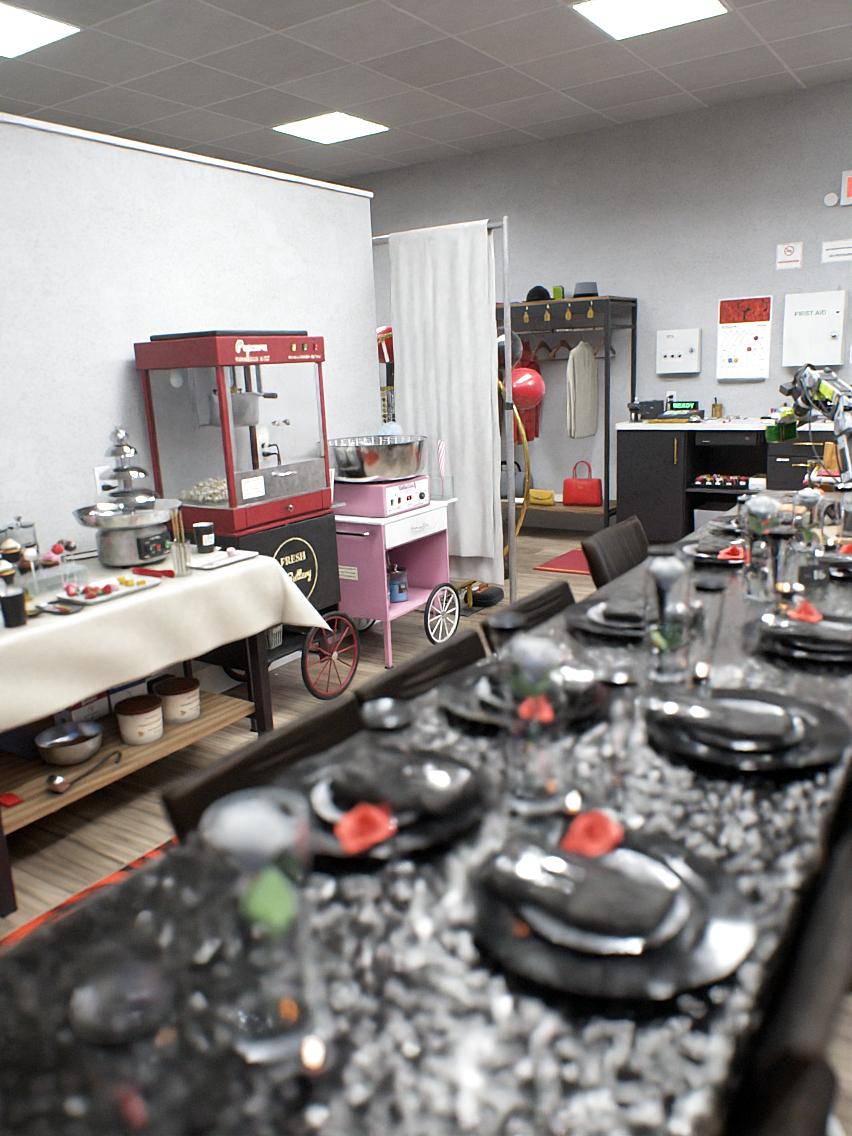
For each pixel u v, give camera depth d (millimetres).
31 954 1002
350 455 3908
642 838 1149
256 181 3772
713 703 1520
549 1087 788
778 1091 782
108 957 991
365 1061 827
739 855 1132
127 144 3207
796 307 5703
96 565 2965
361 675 4004
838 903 963
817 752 1370
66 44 4229
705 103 5770
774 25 4418
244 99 5221
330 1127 757
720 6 4106
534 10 4082
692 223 6081
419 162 7092
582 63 4859
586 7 4043
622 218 6336
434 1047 840
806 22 4398
